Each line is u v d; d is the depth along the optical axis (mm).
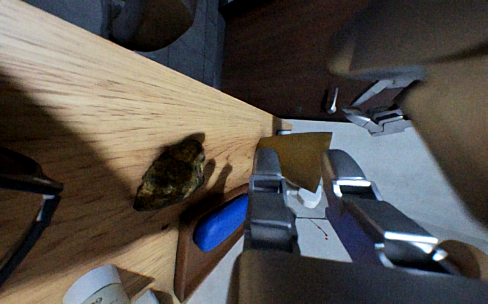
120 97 100
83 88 85
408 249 53
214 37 1098
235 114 229
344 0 711
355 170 86
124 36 345
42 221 55
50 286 92
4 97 65
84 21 549
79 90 83
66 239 93
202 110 168
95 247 108
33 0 454
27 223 78
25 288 83
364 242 58
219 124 200
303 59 852
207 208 192
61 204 88
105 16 381
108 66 92
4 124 66
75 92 82
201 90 160
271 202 70
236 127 240
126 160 112
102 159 100
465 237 510
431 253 52
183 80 138
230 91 1214
